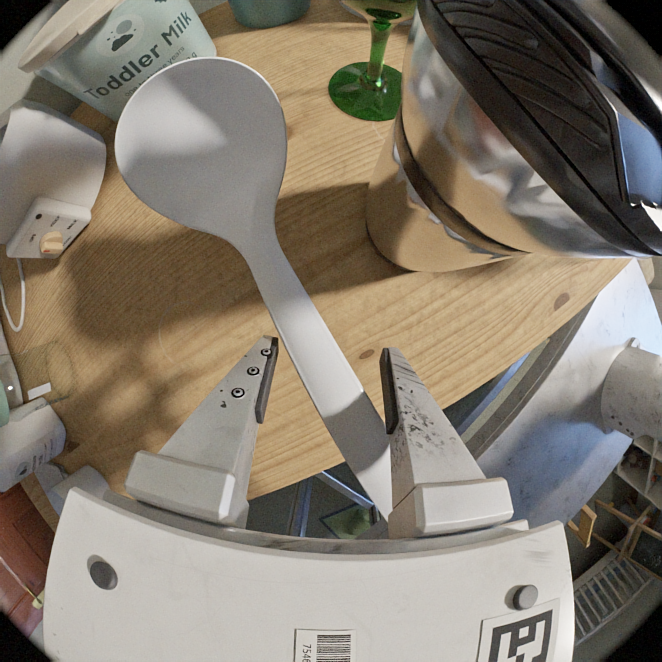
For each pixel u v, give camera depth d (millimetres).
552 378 340
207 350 221
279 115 94
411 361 216
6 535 367
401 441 76
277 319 98
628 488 1183
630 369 291
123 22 66
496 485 57
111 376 229
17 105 68
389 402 88
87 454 246
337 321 214
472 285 207
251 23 164
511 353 213
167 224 207
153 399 230
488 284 206
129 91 134
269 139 105
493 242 71
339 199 201
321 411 96
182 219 110
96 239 211
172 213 108
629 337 324
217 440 66
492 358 214
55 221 157
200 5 163
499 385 951
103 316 221
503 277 204
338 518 1203
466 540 52
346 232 205
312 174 199
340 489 1029
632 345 316
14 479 145
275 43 178
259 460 233
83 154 160
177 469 55
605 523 1235
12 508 495
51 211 145
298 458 231
